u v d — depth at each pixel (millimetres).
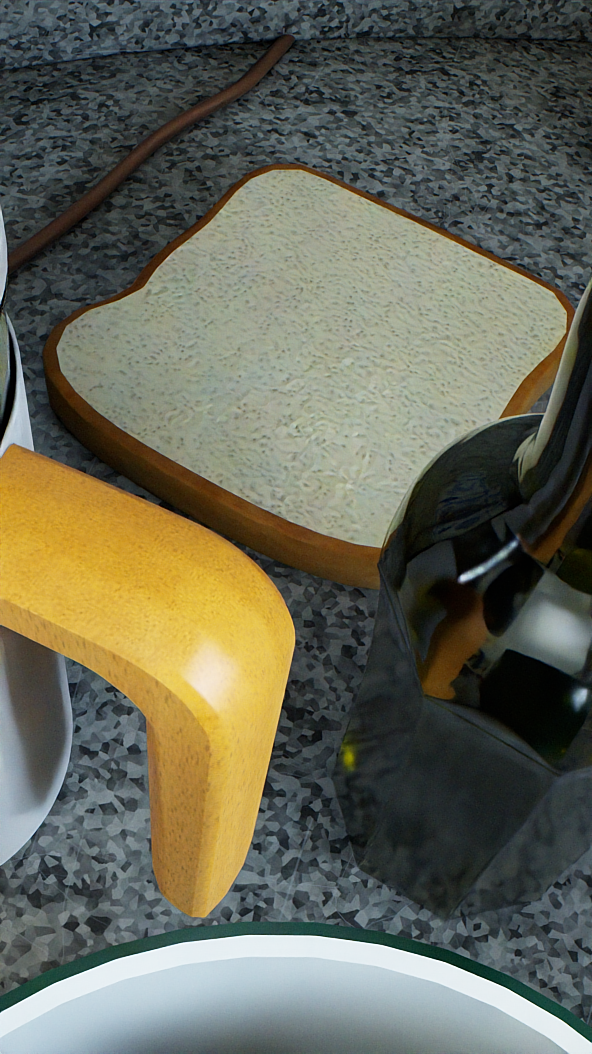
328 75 333
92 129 329
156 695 155
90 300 309
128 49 336
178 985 136
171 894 224
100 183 316
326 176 303
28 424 169
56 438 298
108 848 270
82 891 268
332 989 138
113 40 331
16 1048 135
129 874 269
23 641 197
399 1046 154
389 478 275
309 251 295
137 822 271
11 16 316
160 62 337
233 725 158
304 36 336
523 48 337
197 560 150
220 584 150
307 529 273
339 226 297
